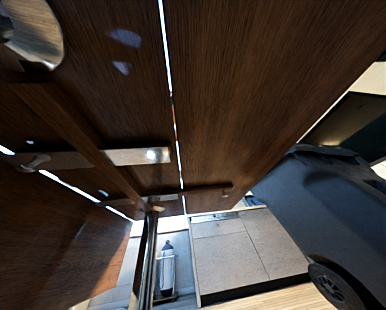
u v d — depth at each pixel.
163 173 0.413
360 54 0.201
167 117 0.248
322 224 0.713
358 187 0.683
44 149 0.258
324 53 0.194
